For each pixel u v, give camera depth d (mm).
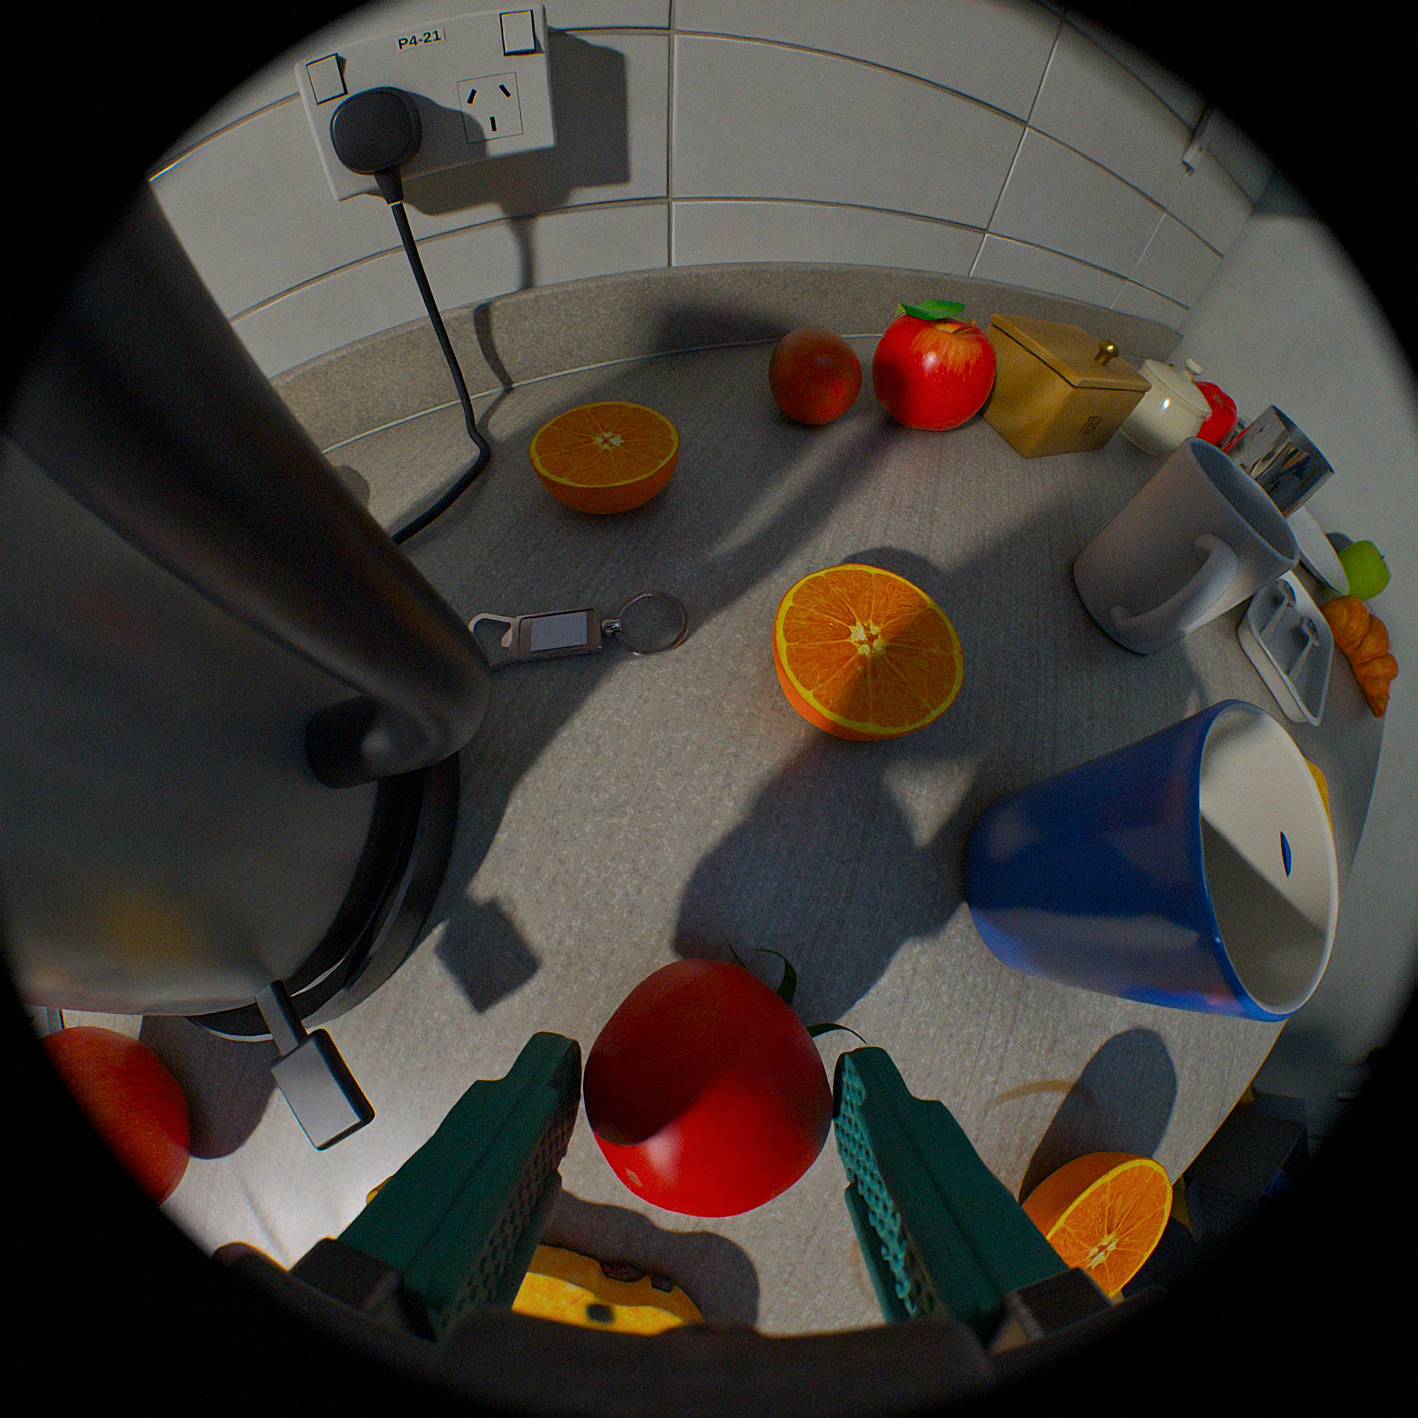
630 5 90
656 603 189
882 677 144
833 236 252
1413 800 235
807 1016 125
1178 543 144
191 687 61
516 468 223
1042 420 237
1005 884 119
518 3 74
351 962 104
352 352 190
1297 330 253
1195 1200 332
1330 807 161
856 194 224
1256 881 80
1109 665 192
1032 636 195
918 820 155
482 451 220
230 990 70
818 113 167
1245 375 360
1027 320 235
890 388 234
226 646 71
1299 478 190
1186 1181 382
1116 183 214
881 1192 52
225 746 67
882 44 124
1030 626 198
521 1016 119
